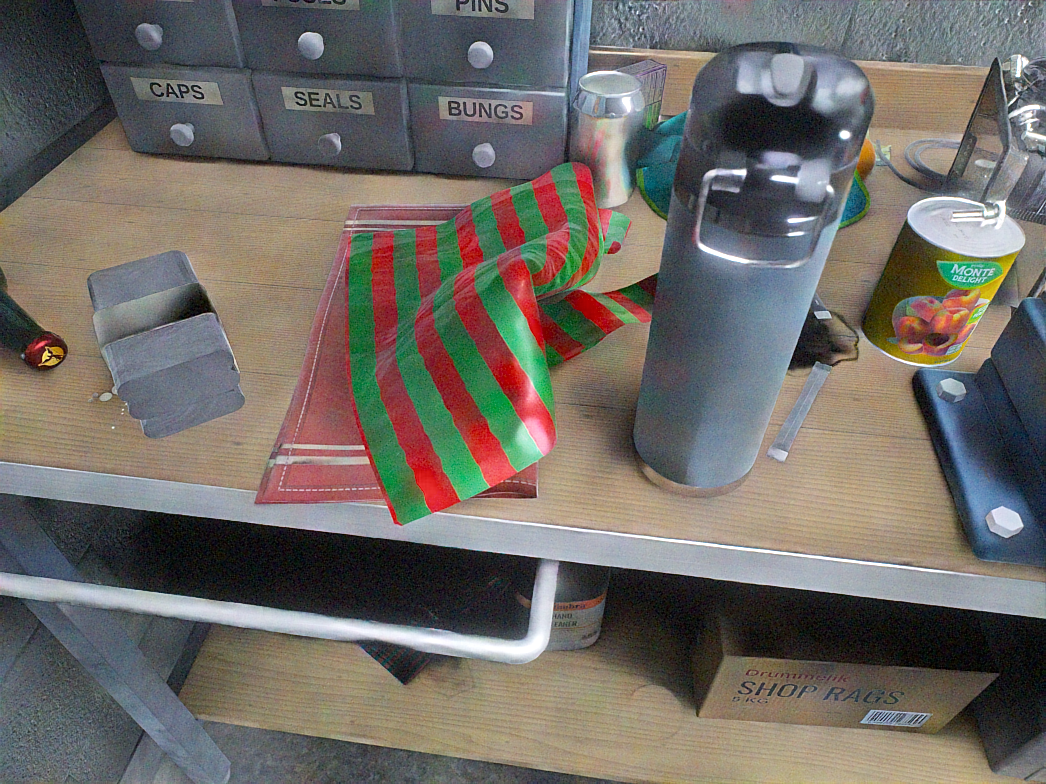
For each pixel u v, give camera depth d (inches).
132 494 19.52
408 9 25.00
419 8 24.93
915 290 20.60
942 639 36.59
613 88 27.13
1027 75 21.74
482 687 42.68
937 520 17.94
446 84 26.83
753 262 12.90
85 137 34.85
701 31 32.18
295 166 30.54
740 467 17.45
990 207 19.77
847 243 26.61
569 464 19.16
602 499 18.36
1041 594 17.16
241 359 22.01
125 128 29.74
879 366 21.91
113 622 33.04
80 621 30.78
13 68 30.35
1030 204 20.85
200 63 27.36
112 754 41.87
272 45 26.51
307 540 49.82
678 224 13.72
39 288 24.48
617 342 22.64
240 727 48.62
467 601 46.47
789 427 19.76
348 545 49.55
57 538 35.67
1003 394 18.98
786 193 11.47
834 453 19.47
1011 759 37.84
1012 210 21.13
